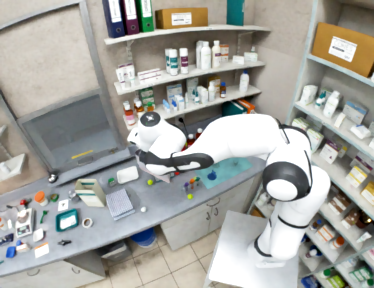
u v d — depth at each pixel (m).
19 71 0.663
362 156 0.693
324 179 0.349
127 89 0.871
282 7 0.871
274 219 0.571
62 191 1.119
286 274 0.668
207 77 1.286
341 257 0.766
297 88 0.776
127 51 0.905
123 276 1.405
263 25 1.077
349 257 0.675
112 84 0.995
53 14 0.600
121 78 0.840
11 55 0.595
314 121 0.933
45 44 0.666
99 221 0.957
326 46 0.562
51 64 0.742
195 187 1.133
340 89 0.765
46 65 0.730
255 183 1.384
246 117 0.394
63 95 0.876
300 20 0.813
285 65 1.073
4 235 0.806
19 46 0.596
